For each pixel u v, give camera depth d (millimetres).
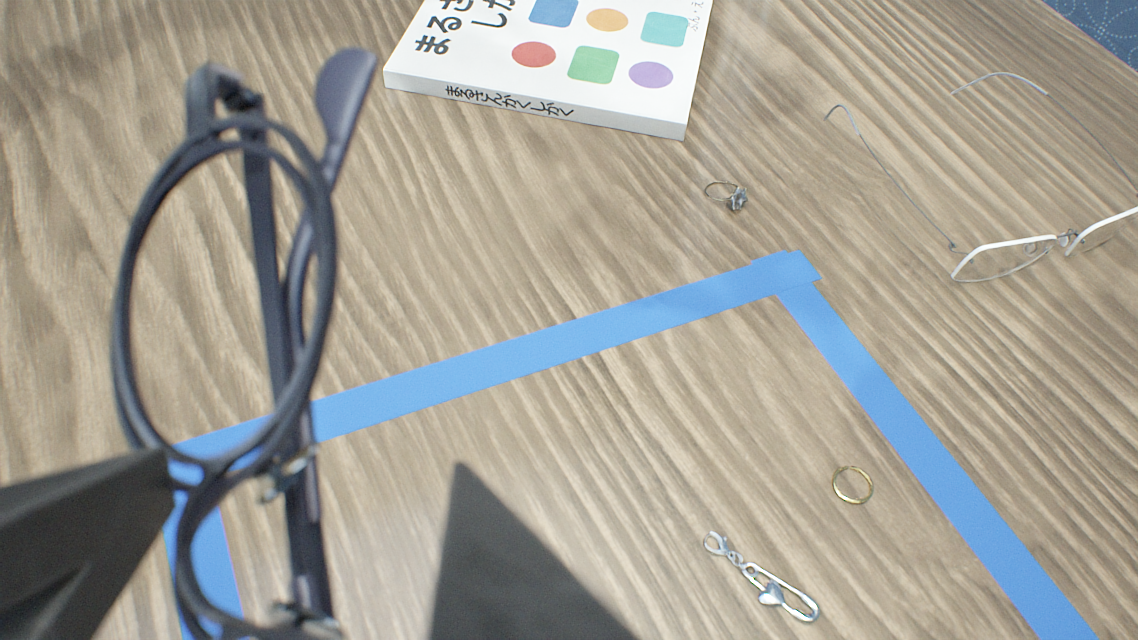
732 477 392
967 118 571
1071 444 415
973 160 544
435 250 468
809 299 462
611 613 73
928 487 395
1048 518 389
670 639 345
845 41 619
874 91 583
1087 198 529
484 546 87
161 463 115
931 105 578
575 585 78
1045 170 543
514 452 393
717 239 486
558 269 465
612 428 404
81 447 381
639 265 470
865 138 551
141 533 112
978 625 356
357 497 374
